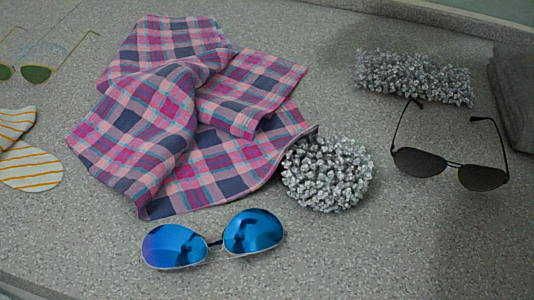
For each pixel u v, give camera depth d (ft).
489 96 2.128
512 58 2.080
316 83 2.142
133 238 1.538
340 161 1.658
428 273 1.464
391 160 1.815
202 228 1.575
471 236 1.566
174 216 1.606
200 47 2.282
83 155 1.778
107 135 1.843
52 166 1.741
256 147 1.828
